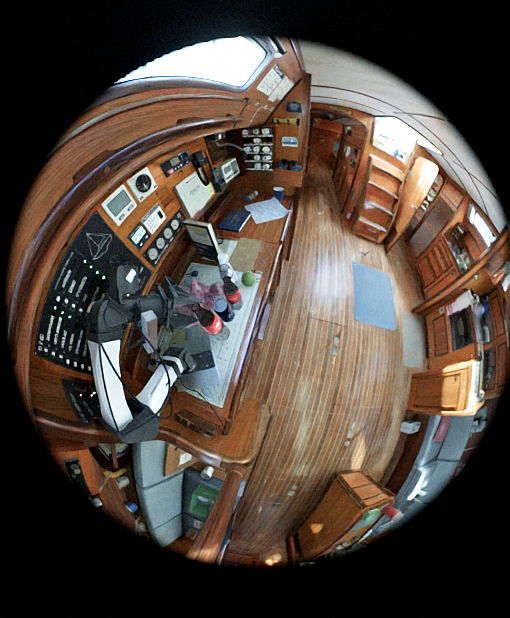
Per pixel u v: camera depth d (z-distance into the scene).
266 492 0.710
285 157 0.734
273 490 0.723
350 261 1.776
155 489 0.245
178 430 0.326
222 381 0.524
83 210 0.081
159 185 0.391
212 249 0.664
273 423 1.089
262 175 0.914
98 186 0.085
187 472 0.558
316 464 0.850
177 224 0.564
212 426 0.405
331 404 1.126
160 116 0.079
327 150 3.570
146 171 0.296
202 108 0.134
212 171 0.619
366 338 1.361
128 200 0.289
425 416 0.648
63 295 0.147
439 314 1.041
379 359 1.251
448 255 0.861
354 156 1.323
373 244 1.933
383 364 1.222
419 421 0.697
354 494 0.340
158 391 0.280
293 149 0.661
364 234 1.930
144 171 0.289
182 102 0.079
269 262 0.739
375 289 1.592
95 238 0.226
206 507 0.356
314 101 0.611
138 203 0.341
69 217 0.057
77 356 0.189
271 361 1.332
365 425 0.971
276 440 1.012
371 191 1.450
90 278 0.241
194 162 0.463
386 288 1.594
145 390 0.260
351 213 1.883
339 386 1.191
